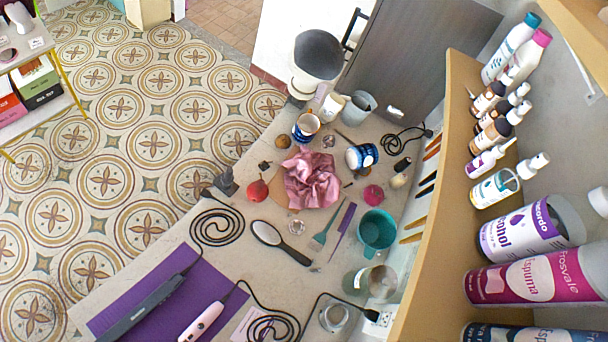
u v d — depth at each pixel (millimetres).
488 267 130
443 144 342
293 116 928
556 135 207
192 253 506
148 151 1482
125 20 2626
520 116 235
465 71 486
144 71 2070
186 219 592
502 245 140
